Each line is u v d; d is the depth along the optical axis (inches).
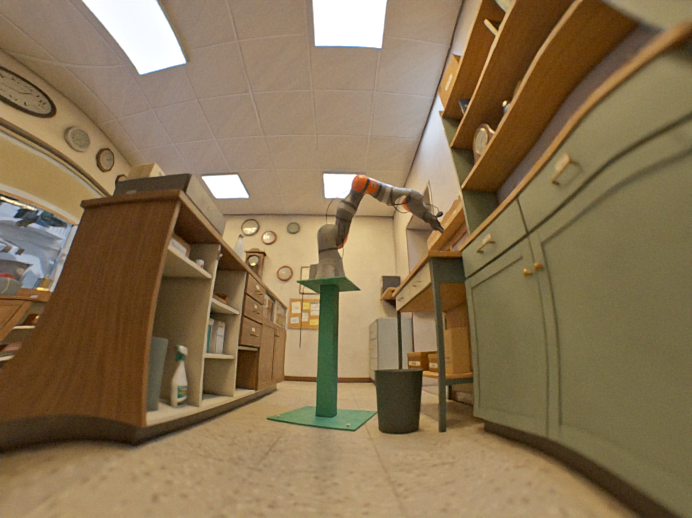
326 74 87.03
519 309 31.57
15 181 70.50
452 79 56.54
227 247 53.14
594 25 21.53
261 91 93.55
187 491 17.05
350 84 91.19
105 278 30.28
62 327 27.14
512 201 33.72
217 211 48.51
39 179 75.51
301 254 173.87
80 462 19.82
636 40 22.06
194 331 43.87
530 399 25.89
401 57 78.78
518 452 24.33
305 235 179.02
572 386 19.26
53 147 76.35
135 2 54.69
